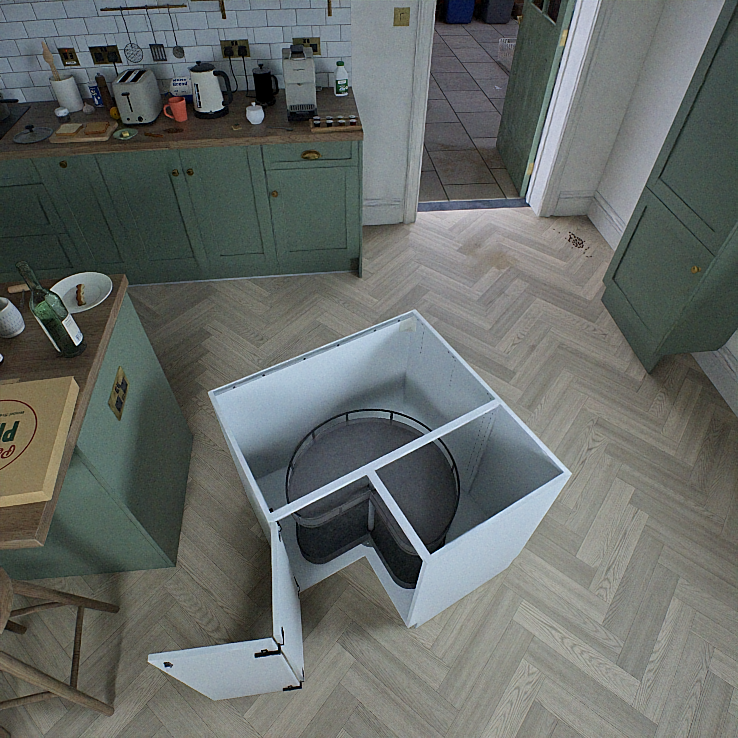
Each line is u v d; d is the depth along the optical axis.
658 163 2.243
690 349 2.407
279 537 1.277
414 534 1.216
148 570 1.836
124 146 2.242
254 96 2.631
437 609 1.675
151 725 1.509
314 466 1.627
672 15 2.540
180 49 2.475
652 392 2.446
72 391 1.221
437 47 6.278
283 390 1.691
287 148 2.380
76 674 1.413
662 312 2.321
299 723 1.523
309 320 2.769
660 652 1.662
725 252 1.947
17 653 1.633
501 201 3.667
